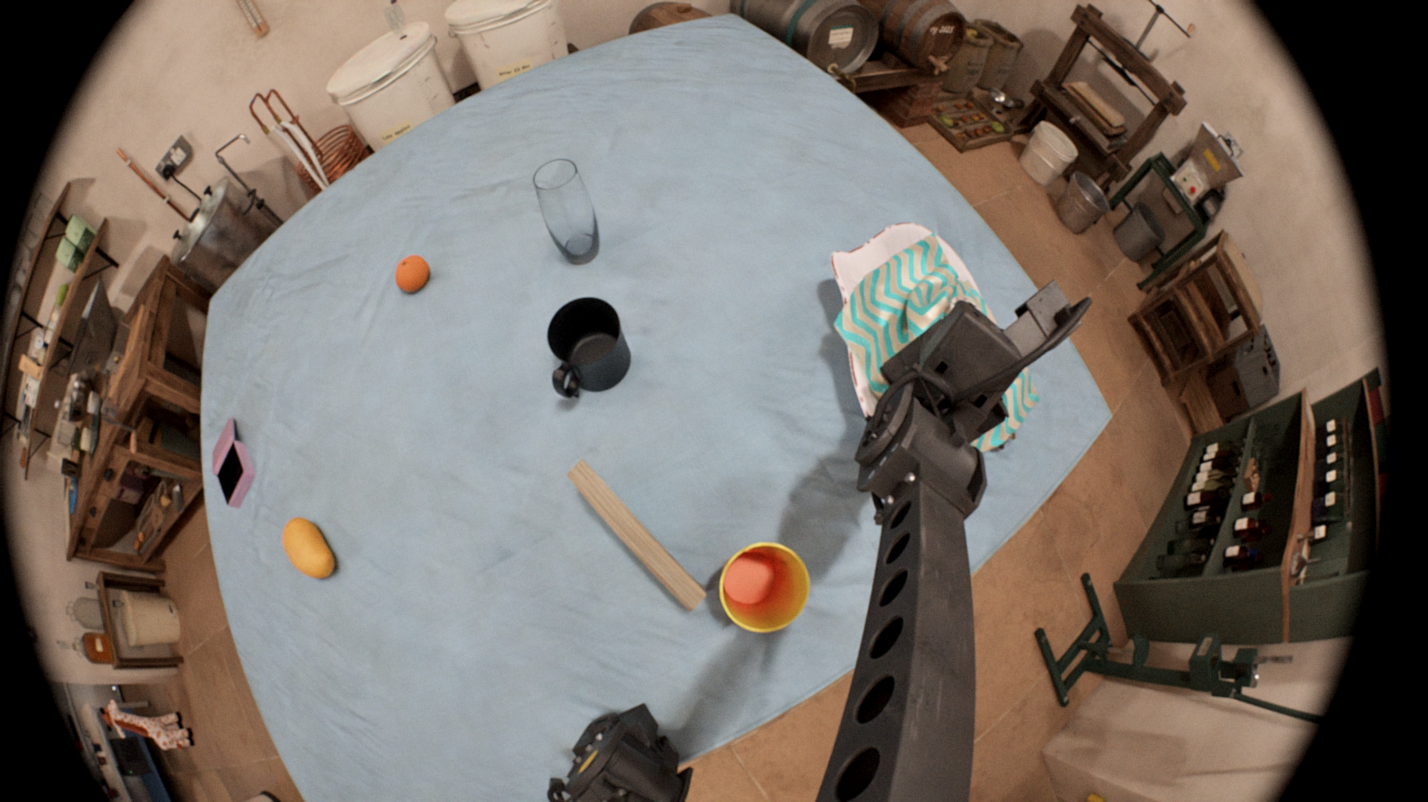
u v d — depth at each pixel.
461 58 1.044
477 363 0.567
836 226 0.627
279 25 0.481
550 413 0.546
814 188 0.650
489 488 0.519
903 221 0.634
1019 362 0.216
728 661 0.462
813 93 0.734
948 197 0.656
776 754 1.077
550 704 0.445
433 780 0.400
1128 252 1.598
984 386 0.238
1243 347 1.056
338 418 0.546
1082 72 1.401
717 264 0.605
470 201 0.655
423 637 0.462
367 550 0.492
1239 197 0.778
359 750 0.401
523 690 0.449
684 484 0.521
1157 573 1.061
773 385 0.554
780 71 0.758
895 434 0.246
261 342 0.593
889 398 0.267
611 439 0.536
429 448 0.533
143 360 0.570
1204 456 1.151
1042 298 0.255
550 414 0.545
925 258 0.579
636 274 0.601
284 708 0.404
